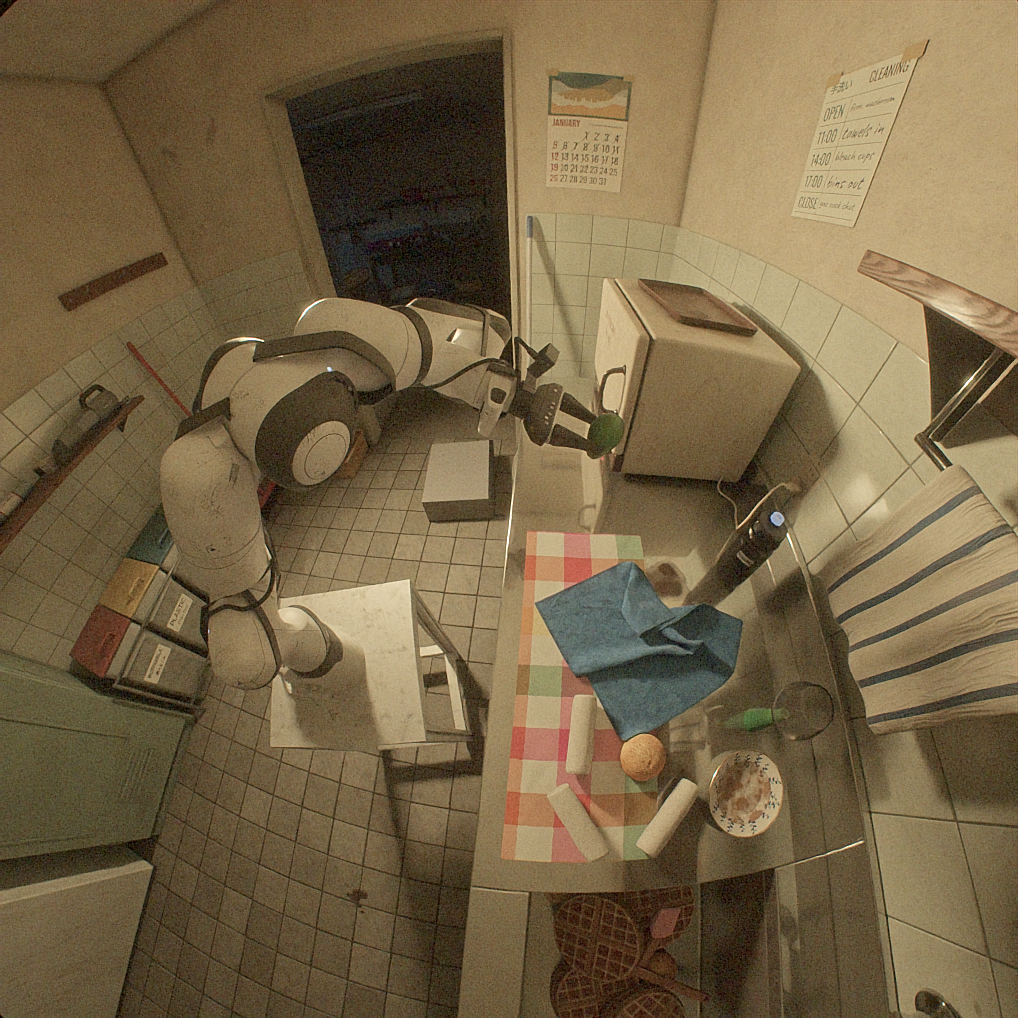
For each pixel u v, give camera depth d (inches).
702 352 19.88
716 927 12.88
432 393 100.63
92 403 28.42
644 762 15.58
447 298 166.38
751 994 7.71
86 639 28.07
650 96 24.81
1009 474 6.37
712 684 19.21
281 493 76.95
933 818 6.61
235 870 27.30
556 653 21.47
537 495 29.90
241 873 27.22
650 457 28.46
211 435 9.25
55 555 26.81
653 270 46.65
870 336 13.26
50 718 17.85
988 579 5.40
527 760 17.21
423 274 159.00
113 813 21.59
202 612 13.72
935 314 5.86
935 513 7.72
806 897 9.52
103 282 27.47
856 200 11.15
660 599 23.52
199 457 8.64
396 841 34.17
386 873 30.98
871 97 7.12
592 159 33.42
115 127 18.50
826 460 18.75
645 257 45.04
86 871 15.60
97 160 18.78
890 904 6.37
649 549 26.21
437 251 127.34
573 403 22.20
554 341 60.72
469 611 58.07
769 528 18.35
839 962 6.49
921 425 10.71
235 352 9.71
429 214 130.99
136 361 37.91
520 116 29.12
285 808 35.12
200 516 9.07
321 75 22.24
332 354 10.92
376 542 67.21
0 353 16.45
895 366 11.87
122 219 26.62
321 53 19.92
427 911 27.83
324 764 40.54
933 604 7.35
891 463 12.96
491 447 73.93
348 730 22.77
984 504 5.74
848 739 12.68
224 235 39.41
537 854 13.57
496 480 76.81
